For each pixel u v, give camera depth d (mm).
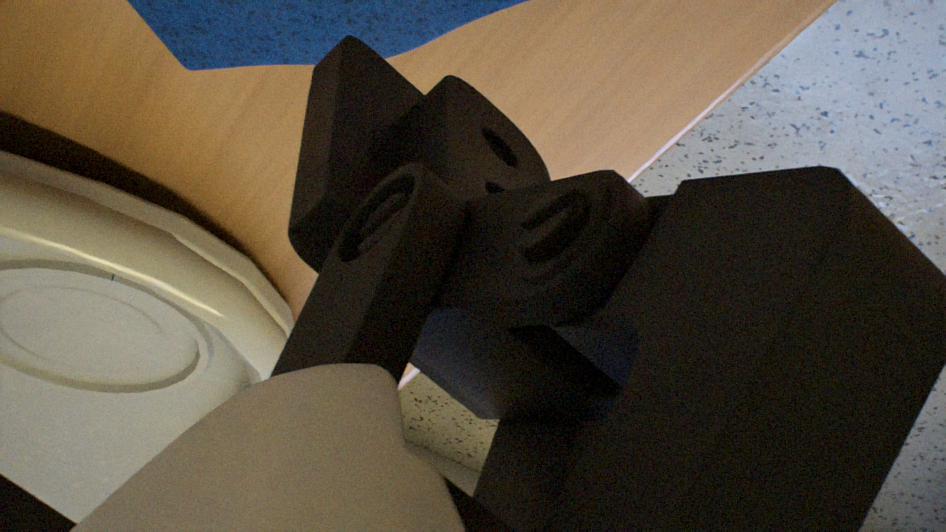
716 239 102
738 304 95
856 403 92
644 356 99
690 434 90
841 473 92
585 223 111
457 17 341
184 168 453
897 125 1546
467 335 125
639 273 106
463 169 146
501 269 119
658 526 86
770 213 99
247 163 445
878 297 93
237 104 424
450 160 144
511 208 125
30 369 526
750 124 1584
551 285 110
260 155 441
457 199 130
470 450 2266
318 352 120
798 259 93
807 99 1540
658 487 89
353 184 142
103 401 544
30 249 461
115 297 481
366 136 153
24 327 503
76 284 477
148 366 519
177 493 101
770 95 1545
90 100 435
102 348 511
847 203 93
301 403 99
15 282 479
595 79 389
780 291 92
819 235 93
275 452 95
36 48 421
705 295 98
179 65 415
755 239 98
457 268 125
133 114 436
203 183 457
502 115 167
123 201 447
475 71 395
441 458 2293
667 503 87
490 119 163
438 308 123
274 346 483
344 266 128
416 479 94
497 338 122
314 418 97
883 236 94
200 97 424
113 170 460
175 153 447
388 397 100
